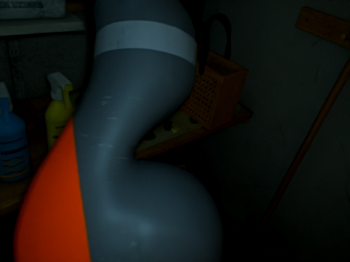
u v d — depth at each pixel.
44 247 0.303
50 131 0.724
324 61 0.916
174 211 0.319
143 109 0.345
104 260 0.294
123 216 0.304
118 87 0.341
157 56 0.350
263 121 1.140
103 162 0.321
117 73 0.346
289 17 0.964
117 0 0.365
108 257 0.294
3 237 1.011
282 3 0.971
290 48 0.987
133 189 0.321
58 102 0.701
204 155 1.454
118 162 0.328
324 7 0.880
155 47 0.351
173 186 0.339
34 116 0.859
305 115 1.005
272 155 1.148
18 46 0.905
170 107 0.375
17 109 0.866
